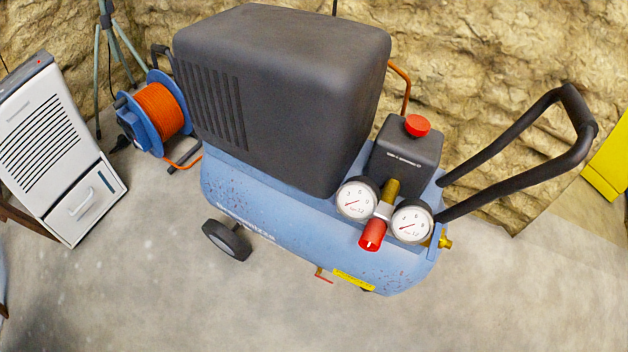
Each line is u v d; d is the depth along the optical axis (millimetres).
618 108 299
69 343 311
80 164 496
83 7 675
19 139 304
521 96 453
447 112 566
